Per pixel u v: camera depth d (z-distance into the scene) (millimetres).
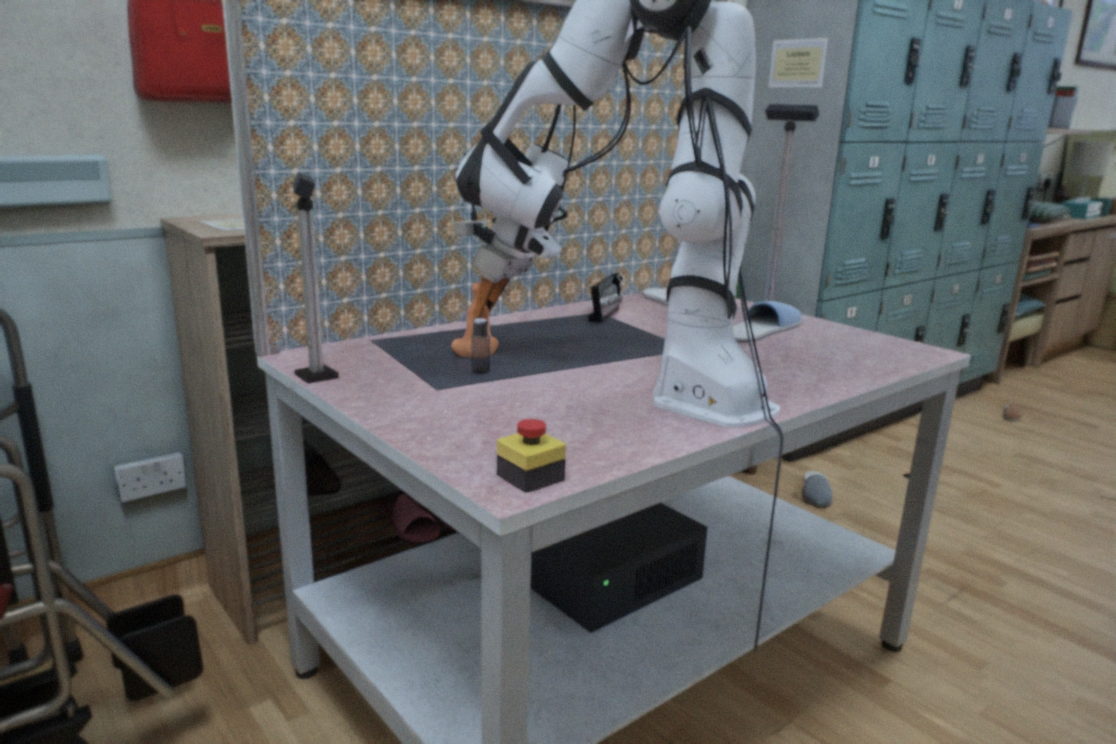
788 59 2696
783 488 2791
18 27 1577
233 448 1754
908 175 2886
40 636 1900
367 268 1692
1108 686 1860
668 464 1172
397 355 1610
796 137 2726
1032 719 1750
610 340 1759
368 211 1659
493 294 1598
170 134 1793
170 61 1648
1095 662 1941
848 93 2555
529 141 1864
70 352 1785
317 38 1503
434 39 1650
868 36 2523
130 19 1638
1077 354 4508
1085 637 2034
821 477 2747
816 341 1805
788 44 2686
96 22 1653
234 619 1968
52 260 1717
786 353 1708
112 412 1872
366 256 1683
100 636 1430
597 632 1611
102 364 1831
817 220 2720
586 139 1968
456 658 1523
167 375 1926
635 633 1612
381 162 1649
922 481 1812
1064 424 3460
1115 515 2672
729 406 1310
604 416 1329
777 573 1837
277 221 1547
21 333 1717
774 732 1691
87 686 1762
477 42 1713
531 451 1052
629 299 2147
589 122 1960
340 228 1631
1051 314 4135
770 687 1823
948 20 2778
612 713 1397
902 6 2589
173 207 1836
